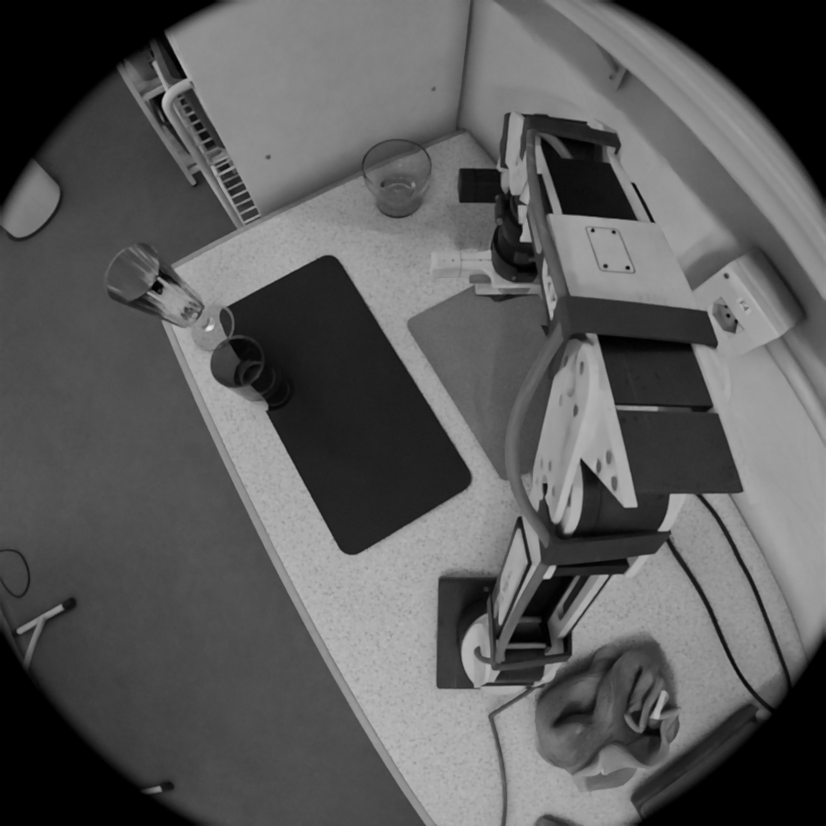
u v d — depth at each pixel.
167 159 1.721
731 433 0.158
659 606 0.525
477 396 0.580
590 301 0.179
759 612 0.521
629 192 0.239
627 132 0.414
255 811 1.188
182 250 1.616
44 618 1.283
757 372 0.425
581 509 0.196
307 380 0.584
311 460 0.560
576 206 0.232
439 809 0.470
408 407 0.576
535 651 0.367
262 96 0.477
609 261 0.203
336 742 1.250
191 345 0.599
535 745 0.489
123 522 1.392
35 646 1.167
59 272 1.603
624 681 0.488
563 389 0.198
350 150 0.637
